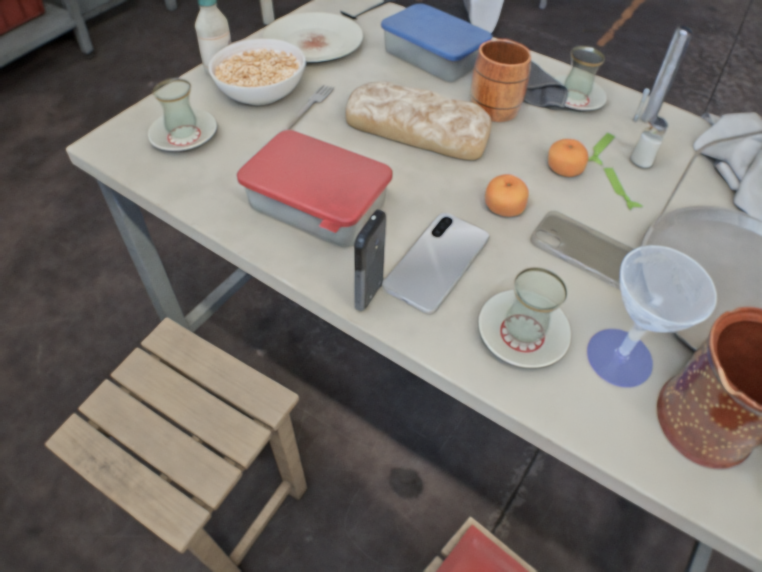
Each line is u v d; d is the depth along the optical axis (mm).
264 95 915
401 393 1453
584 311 712
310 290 720
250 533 1123
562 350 654
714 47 2725
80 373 1453
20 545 1167
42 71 2389
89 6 2552
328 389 1454
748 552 524
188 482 835
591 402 631
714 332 540
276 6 2783
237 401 924
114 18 2704
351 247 768
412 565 1189
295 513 1253
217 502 820
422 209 818
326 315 719
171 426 891
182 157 878
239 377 952
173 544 777
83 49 2413
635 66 2537
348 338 1553
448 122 868
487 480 1314
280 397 932
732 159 860
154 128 899
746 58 2679
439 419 1410
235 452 869
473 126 863
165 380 943
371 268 652
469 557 758
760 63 2658
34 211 1828
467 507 1273
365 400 1438
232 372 958
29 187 1903
